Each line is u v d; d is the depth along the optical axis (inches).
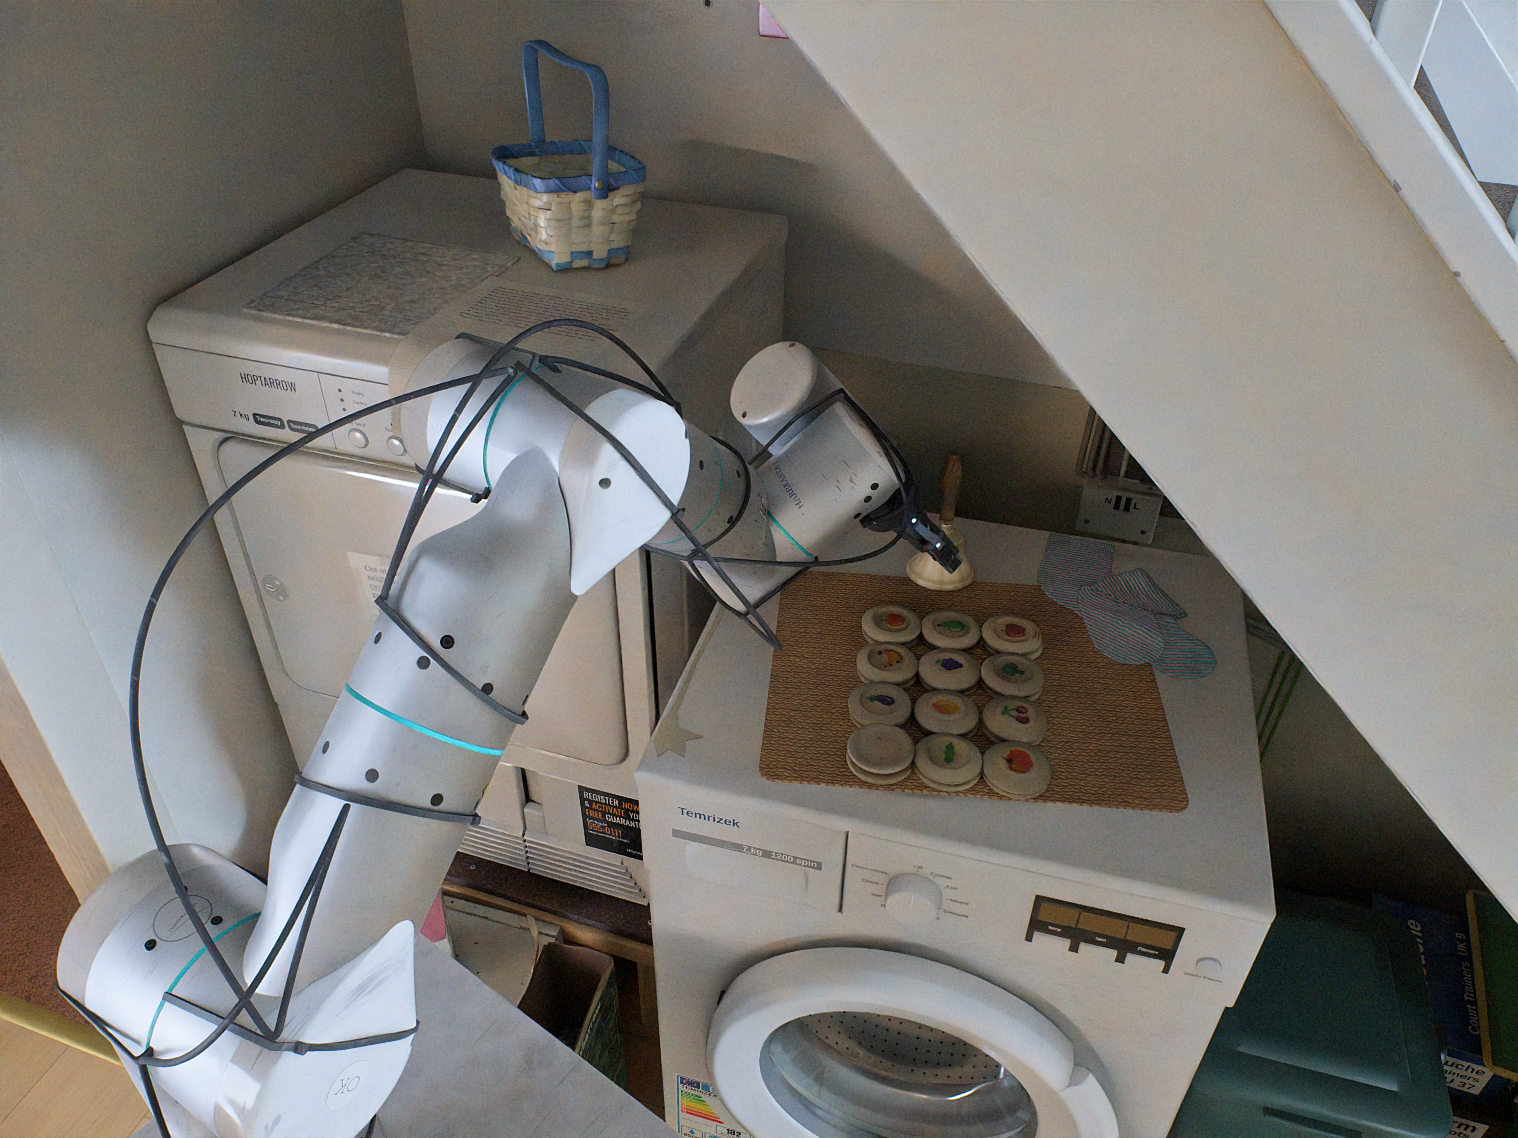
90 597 52.94
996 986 45.67
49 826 55.34
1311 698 71.07
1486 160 50.95
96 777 53.65
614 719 56.27
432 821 26.23
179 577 58.00
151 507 55.30
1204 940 40.87
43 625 49.07
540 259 56.00
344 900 25.50
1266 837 41.90
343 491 52.82
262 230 58.49
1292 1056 54.03
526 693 27.58
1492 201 49.35
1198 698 47.72
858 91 22.91
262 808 68.28
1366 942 58.89
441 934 59.13
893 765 43.26
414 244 57.03
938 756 43.80
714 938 49.47
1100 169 22.21
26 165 45.52
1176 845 41.52
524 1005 58.80
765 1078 52.44
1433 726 26.74
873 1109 56.07
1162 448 25.06
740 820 43.97
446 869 27.42
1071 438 66.50
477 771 26.86
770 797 43.20
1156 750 45.12
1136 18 20.55
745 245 57.67
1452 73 49.55
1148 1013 44.50
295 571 57.15
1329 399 23.25
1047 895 41.73
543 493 26.95
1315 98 20.33
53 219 47.14
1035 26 21.17
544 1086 40.93
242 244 57.38
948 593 53.04
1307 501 24.64
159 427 54.74
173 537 57.05
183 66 51.73
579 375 28.57
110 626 54.42
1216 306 22.95
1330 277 21.93
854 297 66.18
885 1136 55.99
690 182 65.53
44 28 45.05
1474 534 23.83
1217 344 23.38
